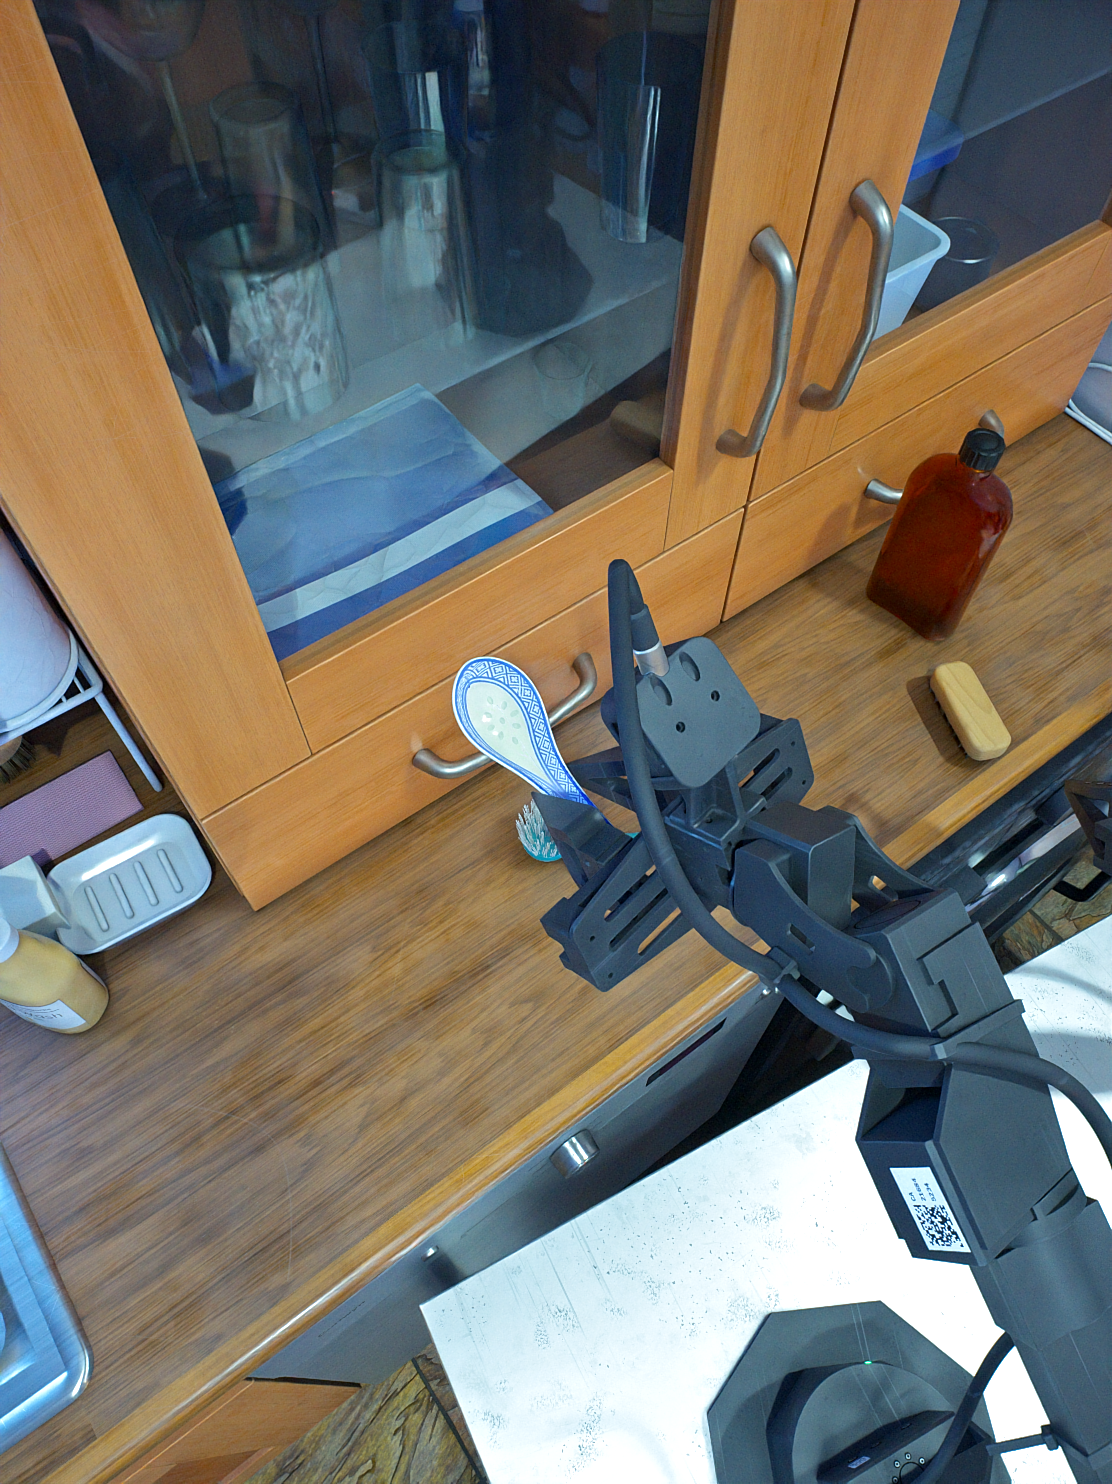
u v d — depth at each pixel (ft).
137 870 2.862
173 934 2.799
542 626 2.680
